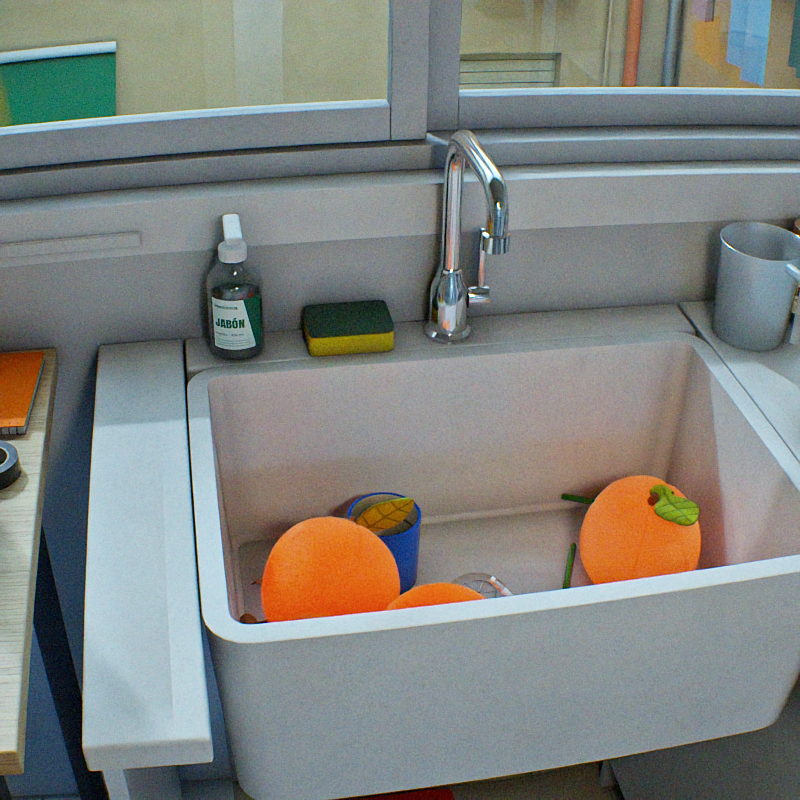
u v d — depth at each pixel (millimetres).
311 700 968
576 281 1379
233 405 1273
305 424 1301
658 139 1341
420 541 1363
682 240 1374
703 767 1412
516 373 1318
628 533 1222
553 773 1870
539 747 1069
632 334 1344
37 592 1360
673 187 1333
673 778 1517
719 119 1388
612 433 1384
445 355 1296
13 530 1023
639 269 1386
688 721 1093
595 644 992
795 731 1158
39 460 1115
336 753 1018
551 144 1321
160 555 1002
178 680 876
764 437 1168
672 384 1363
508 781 1856
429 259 1329
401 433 1330
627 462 1410
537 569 1322
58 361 1312
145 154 1251
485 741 1047
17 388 1204
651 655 1017
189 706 853
